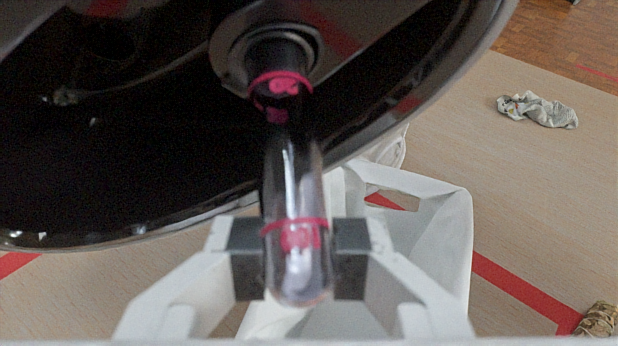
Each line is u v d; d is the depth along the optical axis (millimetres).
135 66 246
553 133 703
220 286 97
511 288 478
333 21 113
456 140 674
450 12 117
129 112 261
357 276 102
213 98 232
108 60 239
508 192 593
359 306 435
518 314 455
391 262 94
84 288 448
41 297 437
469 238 348
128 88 260
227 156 214
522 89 802
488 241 526
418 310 80
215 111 229
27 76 233
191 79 246
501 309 458
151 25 219
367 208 423
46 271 460
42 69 238
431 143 664
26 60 225
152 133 251
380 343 66
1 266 461
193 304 89
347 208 448
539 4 3026
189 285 86
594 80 2253
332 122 168
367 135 161
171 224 226
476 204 572
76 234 241
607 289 485
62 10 205
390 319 96
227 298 101
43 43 222
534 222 554
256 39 114
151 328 76
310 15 110
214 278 93
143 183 243
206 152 225
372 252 97
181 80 250
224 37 114
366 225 106
